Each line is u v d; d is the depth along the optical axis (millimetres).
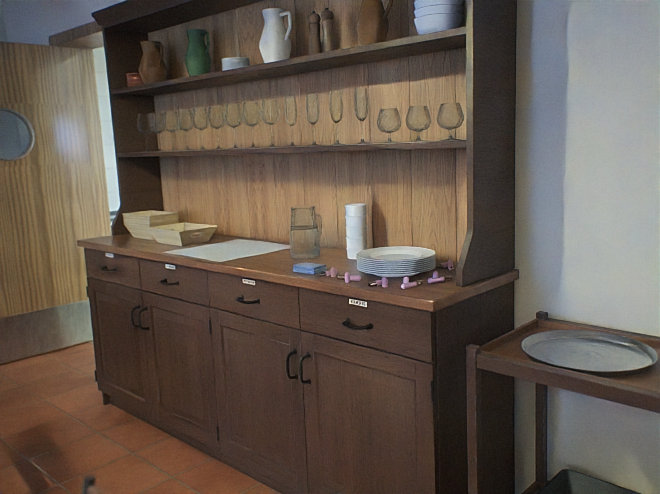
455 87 2169
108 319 3208
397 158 2383
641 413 1921
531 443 2194
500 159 1999
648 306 1861
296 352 2219
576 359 1694
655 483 1924
